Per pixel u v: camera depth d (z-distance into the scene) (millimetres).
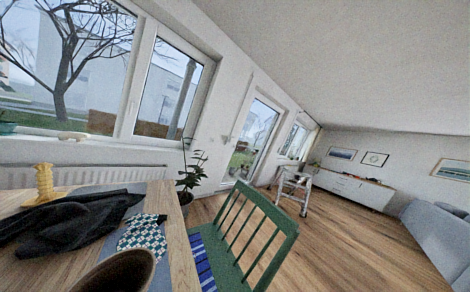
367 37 745
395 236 1539
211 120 1155
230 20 830
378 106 1526
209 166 1354
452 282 837
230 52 1026
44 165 325
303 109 2205
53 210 277
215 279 413
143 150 879
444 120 1512
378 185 2176
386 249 1242
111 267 202
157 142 1034
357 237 1338
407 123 1831
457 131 1731
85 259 242
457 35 638
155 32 785
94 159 756
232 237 968
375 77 1055
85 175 677
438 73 883
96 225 300
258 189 2099
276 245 985
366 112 1766
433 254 1058
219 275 428
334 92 1429
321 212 1753
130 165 826
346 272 881
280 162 2482
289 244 356
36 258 228
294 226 361
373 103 1481
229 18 817
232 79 1130
